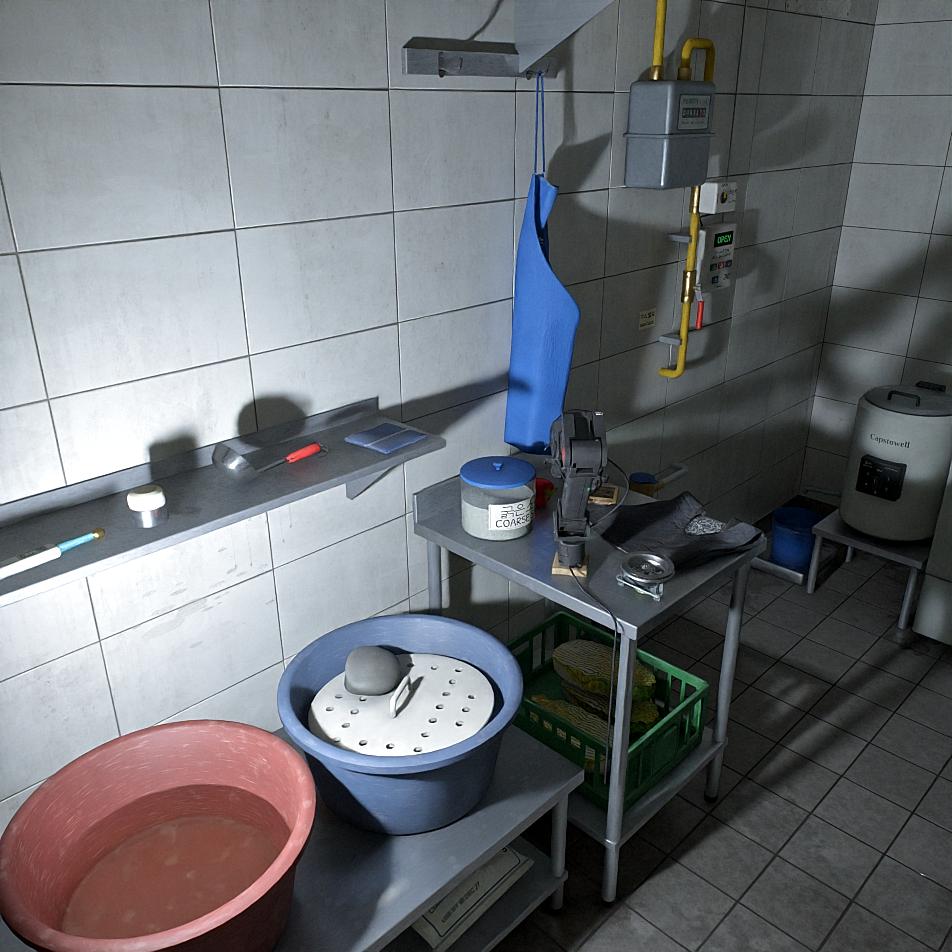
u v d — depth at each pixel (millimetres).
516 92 2093
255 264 1717
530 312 2229
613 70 2323
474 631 2018
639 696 2306
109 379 1571
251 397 1798
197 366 1691
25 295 1431
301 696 1894
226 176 1621
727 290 3102
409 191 1943
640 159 2401
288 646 2067
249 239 1692
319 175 1764
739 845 2313
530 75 2081
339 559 2107
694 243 2696
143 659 1788
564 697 2523
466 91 1980
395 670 1932
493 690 1972
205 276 1648
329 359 1915
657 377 2927
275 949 1533
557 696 2528
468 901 1916
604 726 2286
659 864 2257
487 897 1946
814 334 3756
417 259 2016
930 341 3528
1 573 1328
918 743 2680
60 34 1358
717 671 3022
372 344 1991
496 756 1845
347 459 1786
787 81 2991
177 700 1879
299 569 2024
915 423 3042
